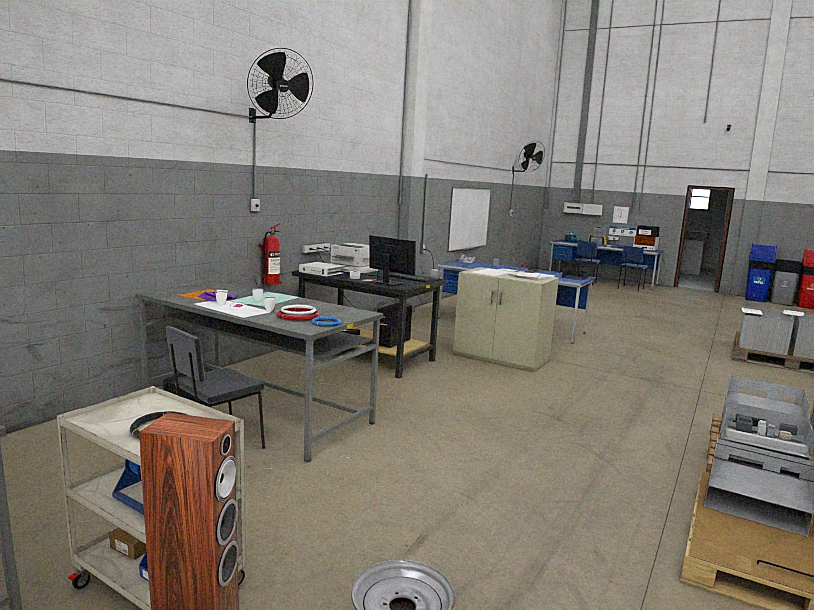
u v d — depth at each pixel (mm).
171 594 1875
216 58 4723
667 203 11452
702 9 10607
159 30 4235
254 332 4164
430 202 8274
